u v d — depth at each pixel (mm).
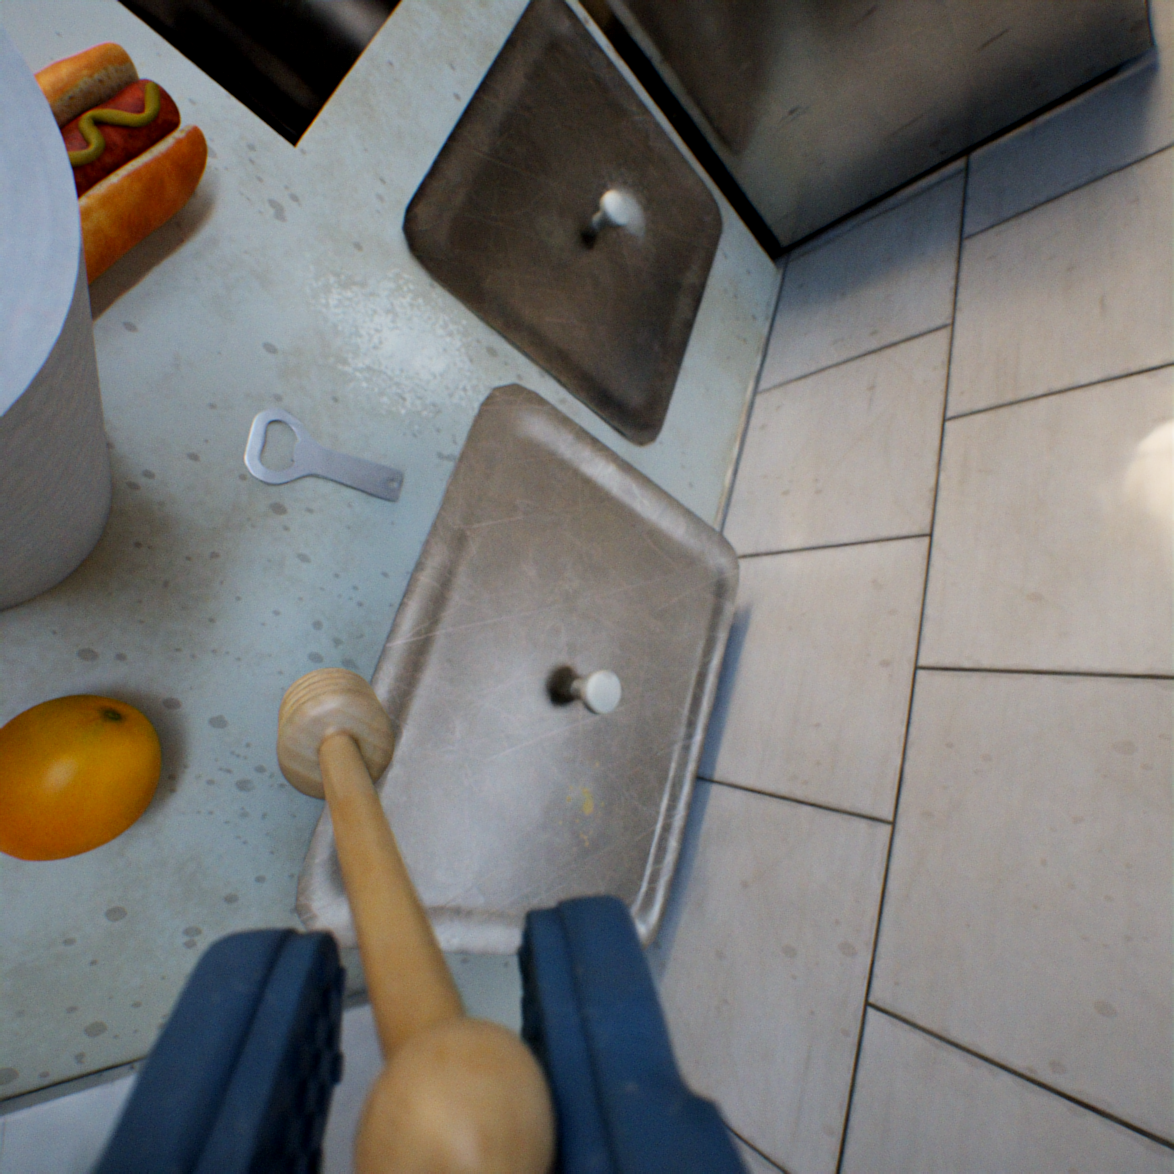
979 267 475
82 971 257
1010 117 490
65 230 97
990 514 385
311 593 333
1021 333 422
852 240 613
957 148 526
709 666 461
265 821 311
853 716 398
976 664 353
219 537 303
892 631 403
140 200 254
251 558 313
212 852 294
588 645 386
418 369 381
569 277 470
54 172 96
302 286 335
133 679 276
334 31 584
